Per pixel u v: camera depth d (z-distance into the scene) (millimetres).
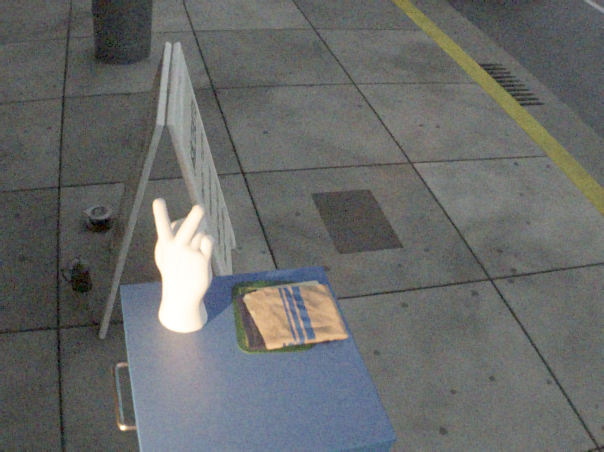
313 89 4180
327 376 1139
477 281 2918
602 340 2684
